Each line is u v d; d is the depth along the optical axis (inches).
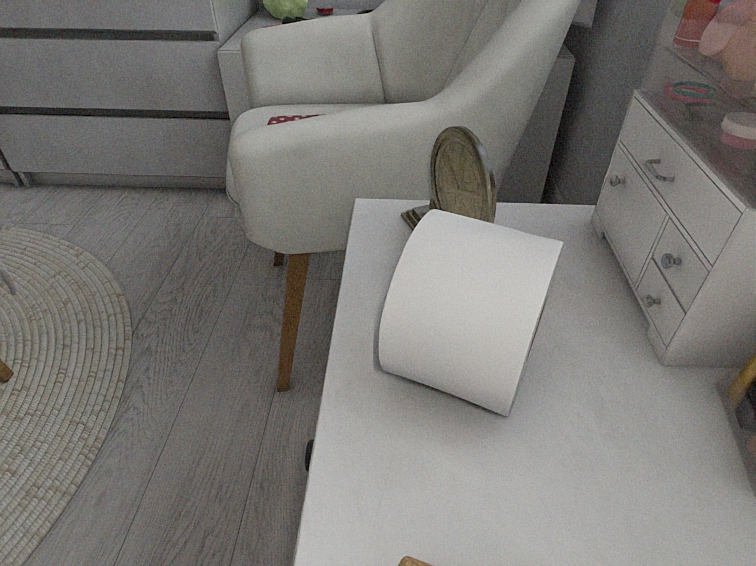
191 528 34.24
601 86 50.21
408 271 14.21
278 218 29.70
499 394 13.85
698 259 16.02
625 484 14.62
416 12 41.75
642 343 18.86
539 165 60.27
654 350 18.54
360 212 25.71
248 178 27.41
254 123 40.49
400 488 14.51
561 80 53.69
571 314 20.04
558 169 63.06
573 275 21.90
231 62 54.19
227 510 35.19
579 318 19.87
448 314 13.71
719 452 15.42
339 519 13.83
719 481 14.70
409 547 13.27
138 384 43.53
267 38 41.79
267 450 38.75
